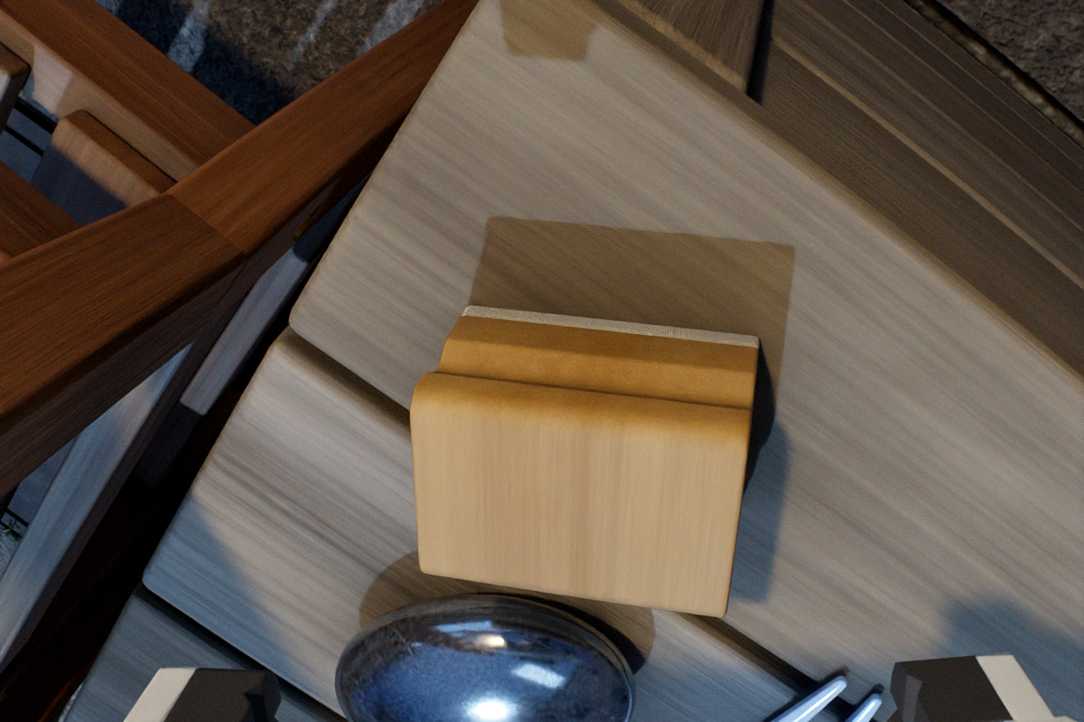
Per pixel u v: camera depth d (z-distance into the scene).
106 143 0.396
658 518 0.201
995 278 0.252
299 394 0.257
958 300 0.210
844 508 0.238
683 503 0.198
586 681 0.249
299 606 0.291
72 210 0.408
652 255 0.220
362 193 0.230
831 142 0.252
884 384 0.222
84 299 0.273
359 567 0.279
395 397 0.251
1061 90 0.681
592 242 0.222
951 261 0.214
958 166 0.329
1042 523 0.229
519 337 0.221
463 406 0.201
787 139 0.208
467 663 0.250
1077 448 0.218
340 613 0.289
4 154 0.895
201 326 0.377
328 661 0.299
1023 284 0.265
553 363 0.215
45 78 0.402
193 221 0.358
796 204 0.208
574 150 0.214
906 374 0.220
